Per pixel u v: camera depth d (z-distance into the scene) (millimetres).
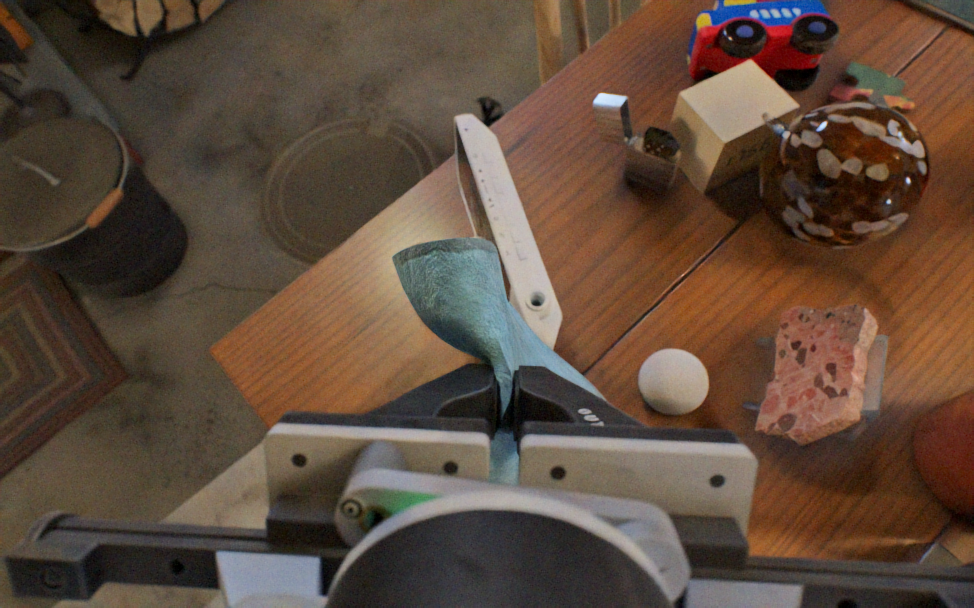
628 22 550
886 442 375
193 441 1200
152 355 1293
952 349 395
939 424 348
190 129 1562
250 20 1718
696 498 110
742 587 101
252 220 1417
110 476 1189
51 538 110
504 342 179
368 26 1655
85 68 1706
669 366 367
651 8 554
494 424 170
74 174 1132
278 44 1663
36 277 1406
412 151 1440
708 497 110
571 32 1564
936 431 349
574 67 534
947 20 508
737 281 431
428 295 191
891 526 356
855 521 359
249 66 1638
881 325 407
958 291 411
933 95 481
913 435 375
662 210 463
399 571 75
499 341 177
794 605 98
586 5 1600
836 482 369
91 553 107
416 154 1433
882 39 510
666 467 109
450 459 111
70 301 1367
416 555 76
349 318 452
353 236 483
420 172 1411
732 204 458
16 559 105
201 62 1665
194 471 1175
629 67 527
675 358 370
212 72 1644
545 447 109
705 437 113
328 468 113
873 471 369
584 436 113
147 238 1257
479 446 110
